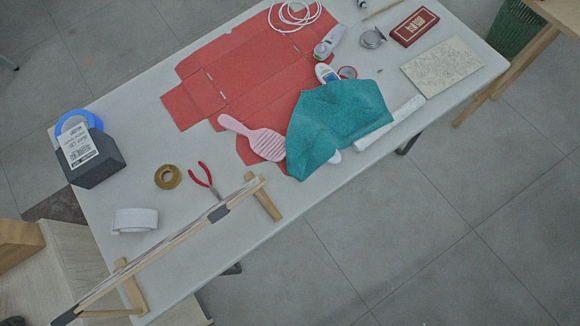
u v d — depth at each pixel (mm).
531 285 1349
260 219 795
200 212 814
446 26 939
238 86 926
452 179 1525
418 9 946
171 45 1931
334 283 1415
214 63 960
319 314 1379
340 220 1504
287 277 1439
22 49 2018
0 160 1763
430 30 939
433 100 864
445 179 1527
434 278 1389
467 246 1421
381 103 870
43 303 759
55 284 772
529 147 1546
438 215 1475
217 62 960
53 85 1904
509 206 1463
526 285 1351
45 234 816
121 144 897
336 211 1519
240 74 939
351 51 937
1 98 1903
